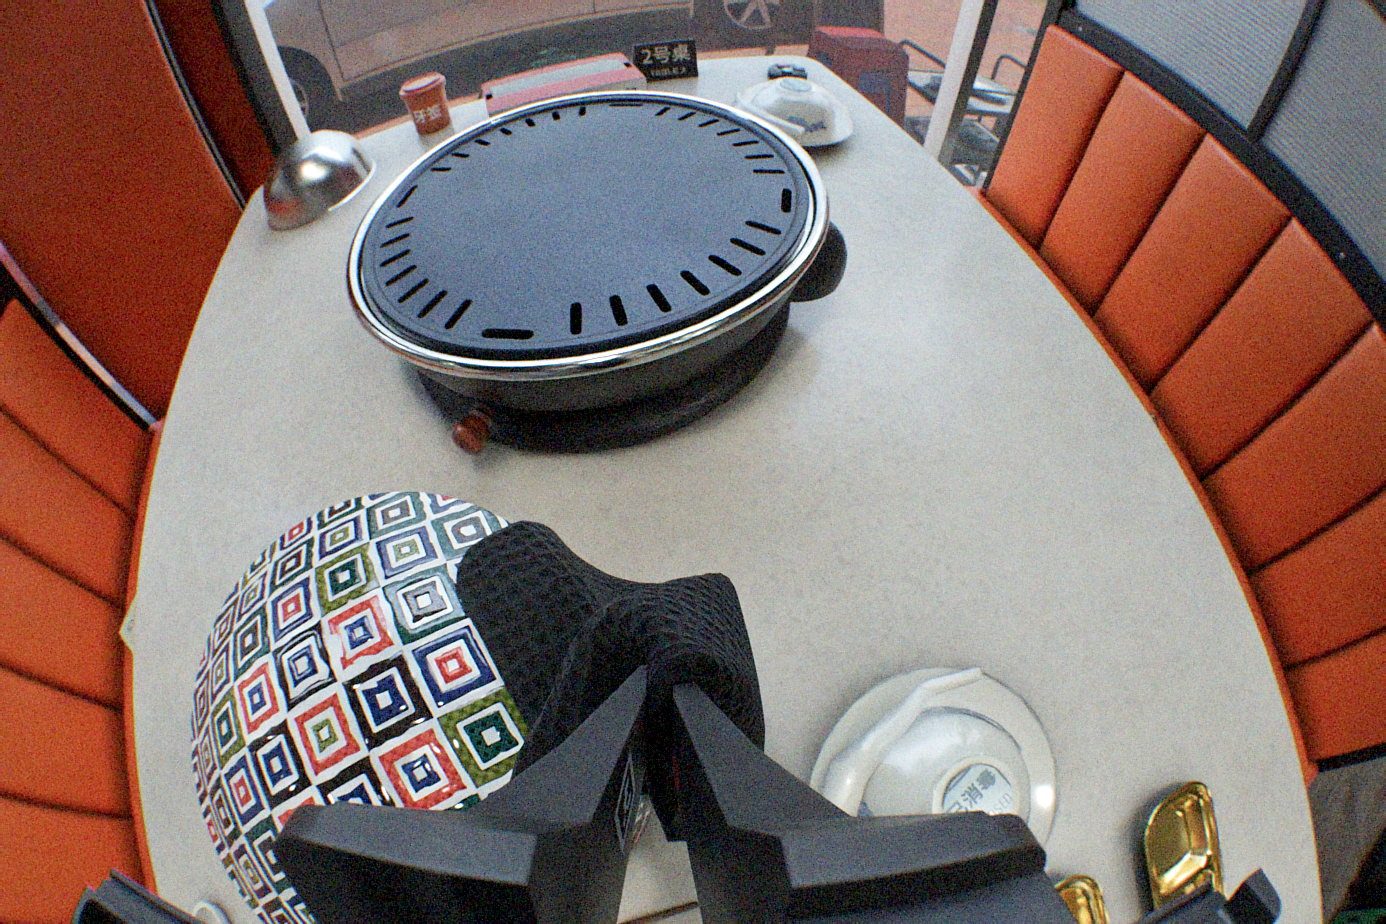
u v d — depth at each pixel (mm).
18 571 343
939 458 377
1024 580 335
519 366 269
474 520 181
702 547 343
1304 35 245
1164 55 519
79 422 522
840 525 352
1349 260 359
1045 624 321
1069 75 694
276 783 116
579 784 71
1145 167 641
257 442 374
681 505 356
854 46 1141
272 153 665
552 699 134
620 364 274
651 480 364
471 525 179
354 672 134
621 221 325
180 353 696
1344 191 327
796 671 309
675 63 647
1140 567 339
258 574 164
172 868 209
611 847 75
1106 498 365
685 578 157
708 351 309
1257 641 306
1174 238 646
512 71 2347
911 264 473
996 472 373
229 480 357
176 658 285
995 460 377
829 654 314
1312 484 500
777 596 330
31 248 340
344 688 131
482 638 147
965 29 901
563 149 372
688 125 393
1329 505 473
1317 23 211
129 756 467
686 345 281
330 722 126
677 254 312
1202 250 600
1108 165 713
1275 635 599
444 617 150
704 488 362
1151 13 489
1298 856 211
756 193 346
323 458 367
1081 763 278
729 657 129
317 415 386
